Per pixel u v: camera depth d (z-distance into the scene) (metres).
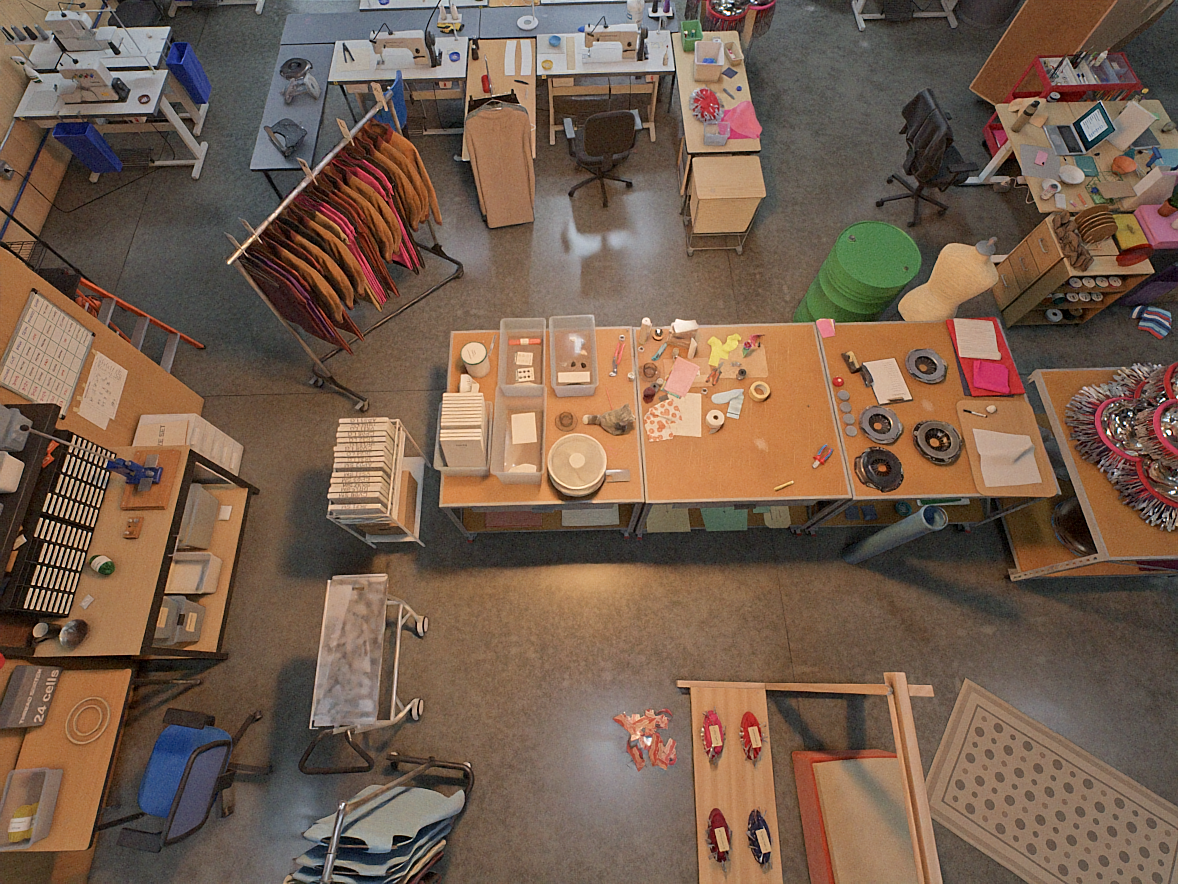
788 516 4.038
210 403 4.732
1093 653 3.902
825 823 3.209
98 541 3.387
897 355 3.759
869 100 5.933
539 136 5.816
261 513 4.371
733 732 3.662
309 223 3.499
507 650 3.971
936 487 3.417
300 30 5.358
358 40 5.261
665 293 5.070
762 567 4.156
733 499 3.410
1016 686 3.833
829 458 3.497
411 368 4.826
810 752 3.572
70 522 3.262
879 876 3.084
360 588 4.147
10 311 3.122
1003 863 3.463
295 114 4.939
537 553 4.221
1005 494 3.382
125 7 5.969
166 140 5.590
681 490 3.436
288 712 3.846
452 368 3.777
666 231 5.331
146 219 5.489
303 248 3.523
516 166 4.553
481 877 3.484
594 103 5.982
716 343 3.802
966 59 6.142
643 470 3.488
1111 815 3.546
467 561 4.207
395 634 4.023
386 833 2.365
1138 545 3.269
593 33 4.913
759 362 3.752
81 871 3.471
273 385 4.786
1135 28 5.719
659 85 6.068
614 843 3.538
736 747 3.630
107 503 3.475
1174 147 4.644
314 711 3.016
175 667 3.965
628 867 3.491
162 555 3.367
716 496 3.418
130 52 4.933
